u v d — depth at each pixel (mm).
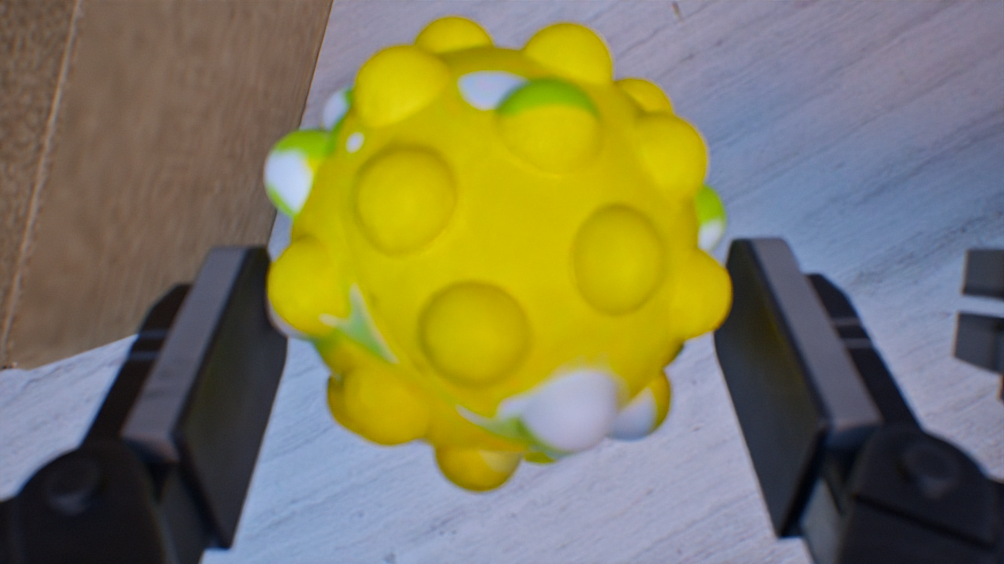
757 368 101
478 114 89
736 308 109
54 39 141
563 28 98
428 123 90
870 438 78
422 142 89
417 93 91
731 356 112
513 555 331
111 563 68
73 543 70
